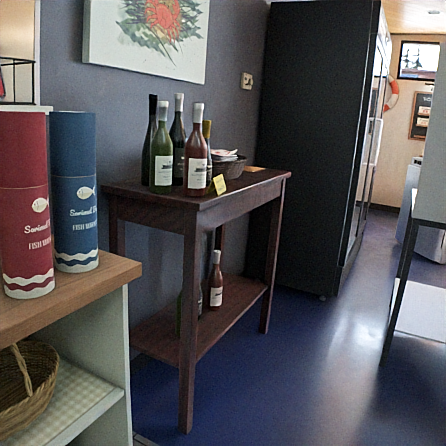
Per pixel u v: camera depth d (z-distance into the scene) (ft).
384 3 12.174
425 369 6.233
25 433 2.554
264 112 8.209
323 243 8.210
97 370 3.268
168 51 4.856
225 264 8.199
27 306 2.037
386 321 7.848
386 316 8.062
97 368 3.261
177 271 6.393
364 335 7.278
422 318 6.541
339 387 5.750
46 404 2.785
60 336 3.428
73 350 3.377
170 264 6.147
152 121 4.238
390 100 16.785
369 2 6.726
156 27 4.539
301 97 7.760
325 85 7.477
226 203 4.511
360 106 7.249
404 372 6.150
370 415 5.154
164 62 4.829
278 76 7.888
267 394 5.534
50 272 2.217
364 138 7.360
